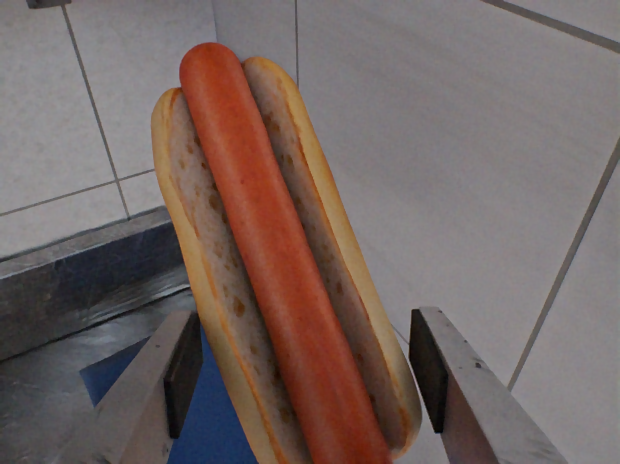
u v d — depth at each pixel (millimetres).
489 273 227
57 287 439
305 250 137
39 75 365
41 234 436
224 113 138
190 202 142
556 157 176
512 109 185
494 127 195
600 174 164
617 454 198
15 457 391
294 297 130
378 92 252
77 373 446
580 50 155
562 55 161
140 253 464
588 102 159
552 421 224
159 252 474
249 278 141
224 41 407
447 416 116
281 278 131
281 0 304
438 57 208
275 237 134
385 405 130
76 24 359
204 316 138
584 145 165
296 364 126
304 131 144
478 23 185
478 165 210
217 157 139
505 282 220
